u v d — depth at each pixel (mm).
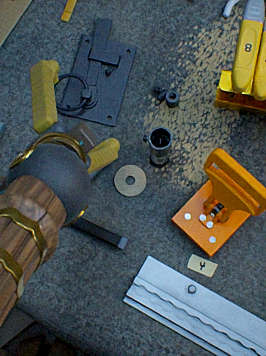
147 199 1331
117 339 1277
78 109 1368
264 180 1334
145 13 1415
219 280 1295
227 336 1269
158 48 1398
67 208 846
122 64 1386
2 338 2065
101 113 1365
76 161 859
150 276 1296
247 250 1306
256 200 1203
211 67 1386
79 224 1307
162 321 1278
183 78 1382
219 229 1292
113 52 1392
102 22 1400
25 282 744
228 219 1296
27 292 1299
